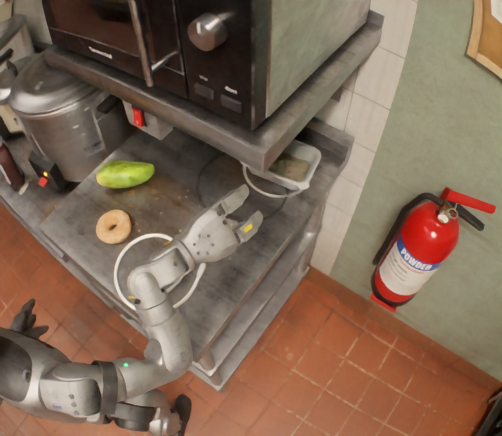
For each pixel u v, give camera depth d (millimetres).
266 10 388
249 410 1513
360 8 614
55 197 1202
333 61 630
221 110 533
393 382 1542
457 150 806
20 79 991
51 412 524
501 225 852
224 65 461
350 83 875
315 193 968
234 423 1486
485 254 963
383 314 1589
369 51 703
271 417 1496
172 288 844
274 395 1545
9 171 1141
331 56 638
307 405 1516
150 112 620
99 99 994
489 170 775
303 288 1781
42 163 1117
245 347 1454
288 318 1712
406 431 1418
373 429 1441
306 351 1637
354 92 888
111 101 1003
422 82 743
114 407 549
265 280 1244
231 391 1556
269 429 1469
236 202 711
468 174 830
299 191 971
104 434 1446
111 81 624
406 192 1018
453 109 737
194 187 983
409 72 747
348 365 1596
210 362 1028
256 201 959
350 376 1571
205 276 864
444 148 830
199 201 962
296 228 926
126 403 877
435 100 754
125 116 1134
